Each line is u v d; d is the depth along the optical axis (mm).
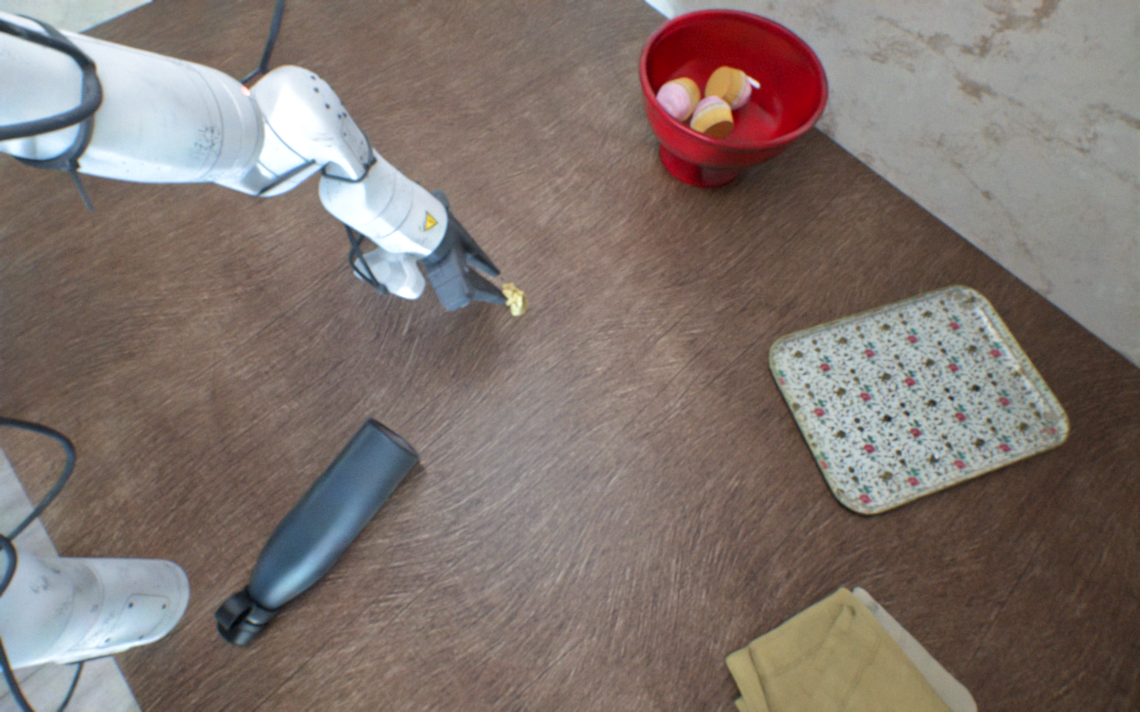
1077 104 668
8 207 833
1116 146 665
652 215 873
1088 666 646
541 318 795
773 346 767
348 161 425
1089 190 713
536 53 1004
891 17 763
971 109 759
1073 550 697
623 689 618
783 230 872
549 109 952
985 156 782
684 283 827
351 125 431
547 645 632
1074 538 702
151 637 601
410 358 763
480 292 638
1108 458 746
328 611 637
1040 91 688
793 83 831
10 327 758
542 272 825
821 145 944
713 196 893
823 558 681
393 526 676
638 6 1064
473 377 756
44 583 459
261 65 388
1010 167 767
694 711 613
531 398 747
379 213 487
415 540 671
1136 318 764
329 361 756
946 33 725
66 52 224
